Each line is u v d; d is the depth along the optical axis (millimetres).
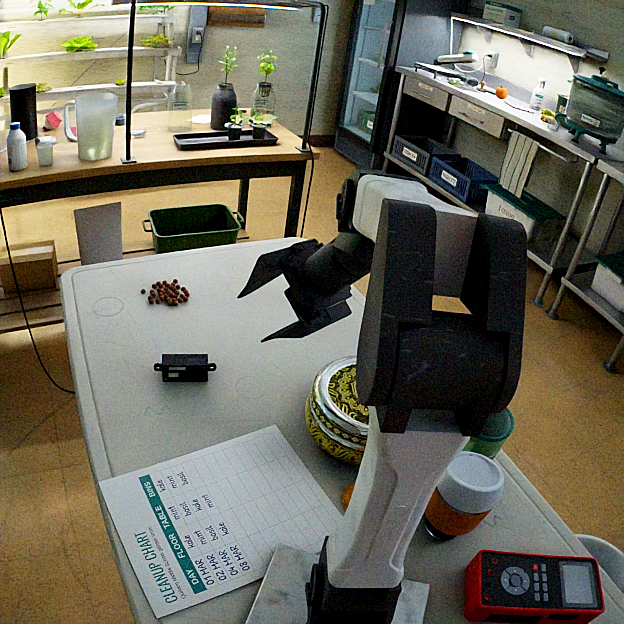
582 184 2202
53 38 2811
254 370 863
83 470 1459
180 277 1060
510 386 288
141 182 1489
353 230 494
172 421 747
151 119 1794
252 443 734
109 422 725
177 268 1086
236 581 555
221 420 764
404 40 3183
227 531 610
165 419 748
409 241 285
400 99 3379
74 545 1245
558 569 551
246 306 1007
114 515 600
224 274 1090
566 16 2502
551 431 1854
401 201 299
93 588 1152
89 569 1196
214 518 623
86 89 2690
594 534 1453
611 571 961
